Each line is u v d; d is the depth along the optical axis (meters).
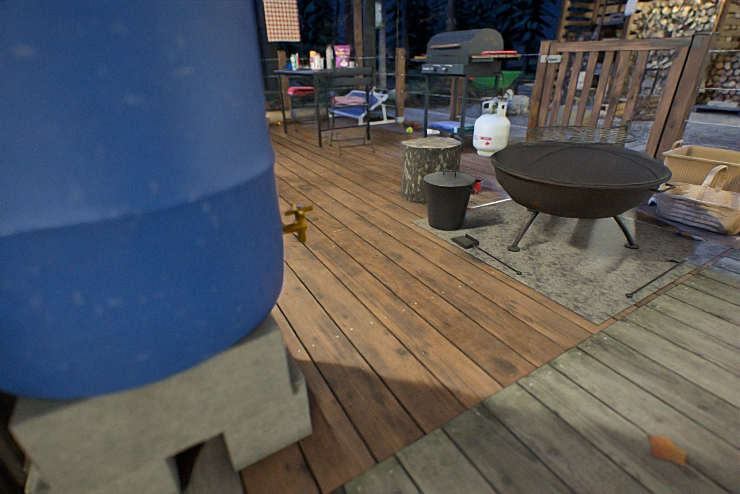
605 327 1.277
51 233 0.434
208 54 0.491
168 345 0.565
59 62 0.383
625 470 0.841
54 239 0.441
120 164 0.445
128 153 0.446
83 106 0.406
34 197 0.418
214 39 0.496
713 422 0.942
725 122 4.873
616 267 1.622
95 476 0.624
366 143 4.077
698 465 0.846
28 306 0.469
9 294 0.459
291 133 4.705
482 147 3.407
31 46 0.368
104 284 0.485
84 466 0.607
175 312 0.549
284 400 0.779
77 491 0.617
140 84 0.432
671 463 0.850
